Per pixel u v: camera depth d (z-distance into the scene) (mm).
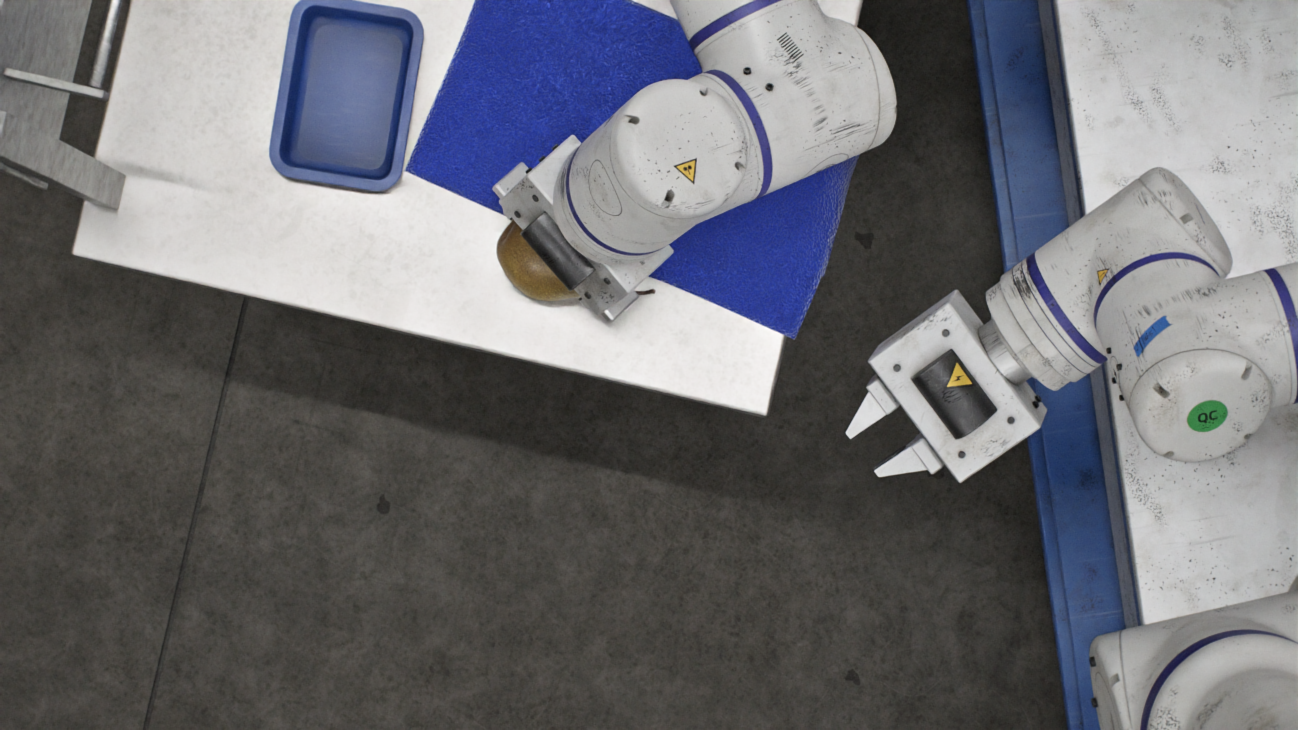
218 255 2348
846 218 3244
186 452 3243
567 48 2348
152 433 3244
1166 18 2412
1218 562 2393
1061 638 3018
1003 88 3027
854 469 3232
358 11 2325
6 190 3258
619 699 3225
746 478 3233
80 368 3249
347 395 3243
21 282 3254
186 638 3234
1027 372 2169
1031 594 3223
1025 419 2176
